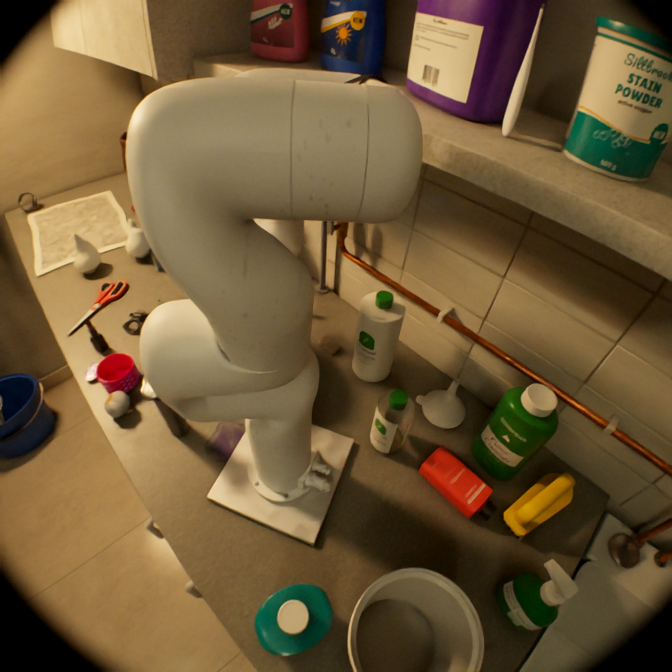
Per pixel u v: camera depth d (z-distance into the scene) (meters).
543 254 0.565
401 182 0.212
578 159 0.335
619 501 0.657
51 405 1.657
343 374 0.822
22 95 1.054
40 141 1.184
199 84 0.192
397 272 0.818
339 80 0.290
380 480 0.661
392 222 0.760
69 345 0.816
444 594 0.420
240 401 0.416
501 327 0.686
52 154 1.239
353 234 0.864
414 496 0.644
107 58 0.702
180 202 0.190
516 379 0.717
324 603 0.405
